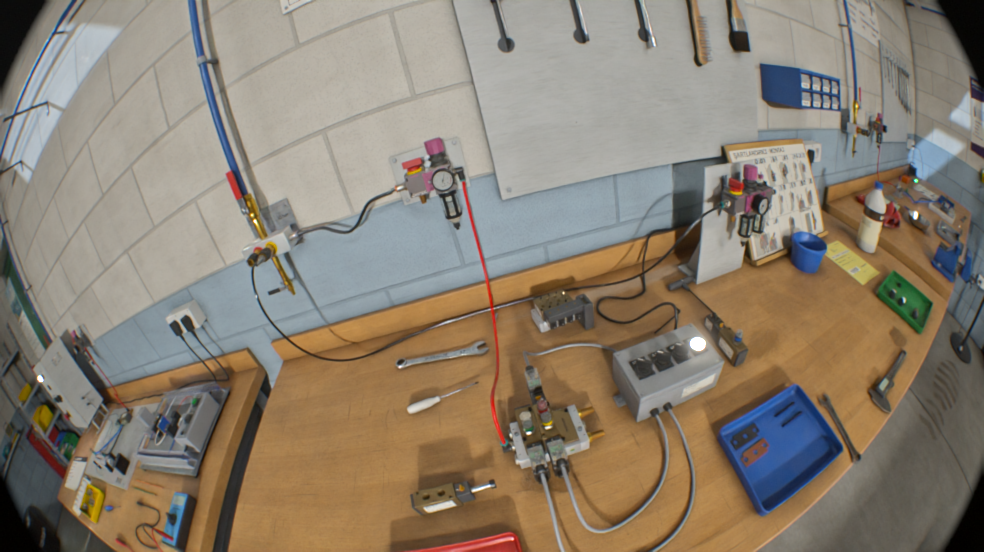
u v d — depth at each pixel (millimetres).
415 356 756
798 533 608
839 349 422
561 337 705
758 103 666
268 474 518
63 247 455
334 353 826
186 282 678
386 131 615
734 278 705
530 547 363
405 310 817
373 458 539
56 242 430
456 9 492
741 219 578
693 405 481
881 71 539
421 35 524
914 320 327
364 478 503
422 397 648
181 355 792
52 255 437
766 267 700
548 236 798
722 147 713
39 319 452
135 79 361
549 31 537
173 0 296
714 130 685
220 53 430
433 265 789
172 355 785
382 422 609
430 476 493
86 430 611
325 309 801
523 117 628
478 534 394
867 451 653
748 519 285
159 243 601
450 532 402
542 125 642
